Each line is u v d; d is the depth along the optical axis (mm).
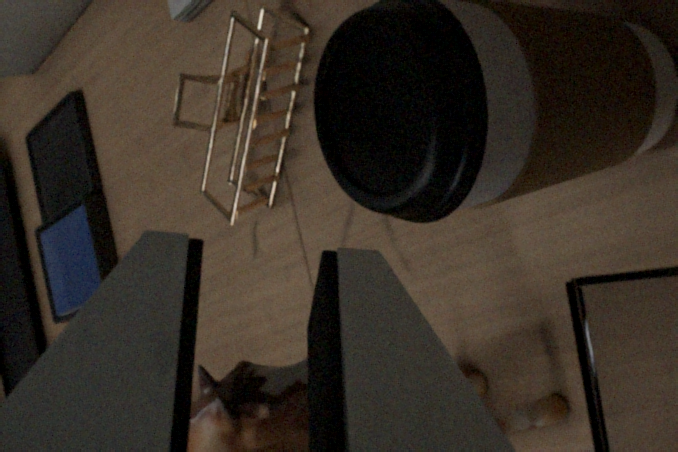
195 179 665
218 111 569
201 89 644
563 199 423
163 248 149
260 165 568
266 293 614
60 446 122
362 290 149
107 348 134
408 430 131
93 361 132
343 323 143
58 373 130
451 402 136
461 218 473
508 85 317
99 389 129
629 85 349
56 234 827
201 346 687
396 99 323
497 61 316
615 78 345
